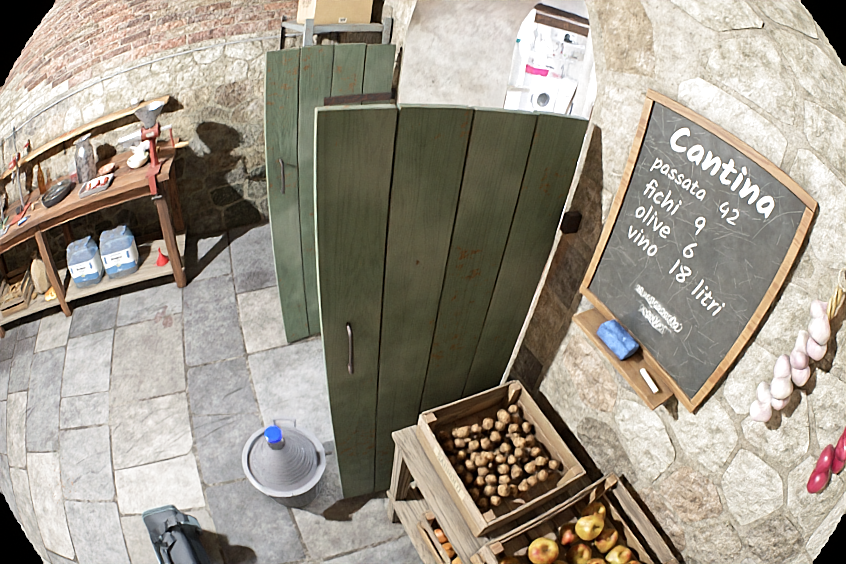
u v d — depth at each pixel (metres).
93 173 1.798
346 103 1.527
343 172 0.666
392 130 0.646
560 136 0.760
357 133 0.628
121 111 1.861
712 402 0.630
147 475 1.396
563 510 0.886
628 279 0.787
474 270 0.924
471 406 1.085
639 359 0.772
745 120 0.453
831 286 0.352
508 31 1.575
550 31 5.777
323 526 1.446
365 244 0.779
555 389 1.107
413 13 1.358
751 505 0.499
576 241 0.932
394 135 0.654
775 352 0.487
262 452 1.348
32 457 1.077
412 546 1.431
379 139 0.649
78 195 1.639
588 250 0.902
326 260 0.771
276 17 2.078
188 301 2.319
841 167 0.275
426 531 1.228
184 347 2.041
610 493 0.928
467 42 1.561
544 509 0.924
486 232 0.863
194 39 1.894
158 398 1.745
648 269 0.733
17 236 1.386
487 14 1.463
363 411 1.143
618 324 0.804
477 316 1.034
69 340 1.835
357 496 1.585
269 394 1.921
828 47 0.138
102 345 1.895
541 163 0.790
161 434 1.593
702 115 0.536
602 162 0.797
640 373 0.742
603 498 0.890
